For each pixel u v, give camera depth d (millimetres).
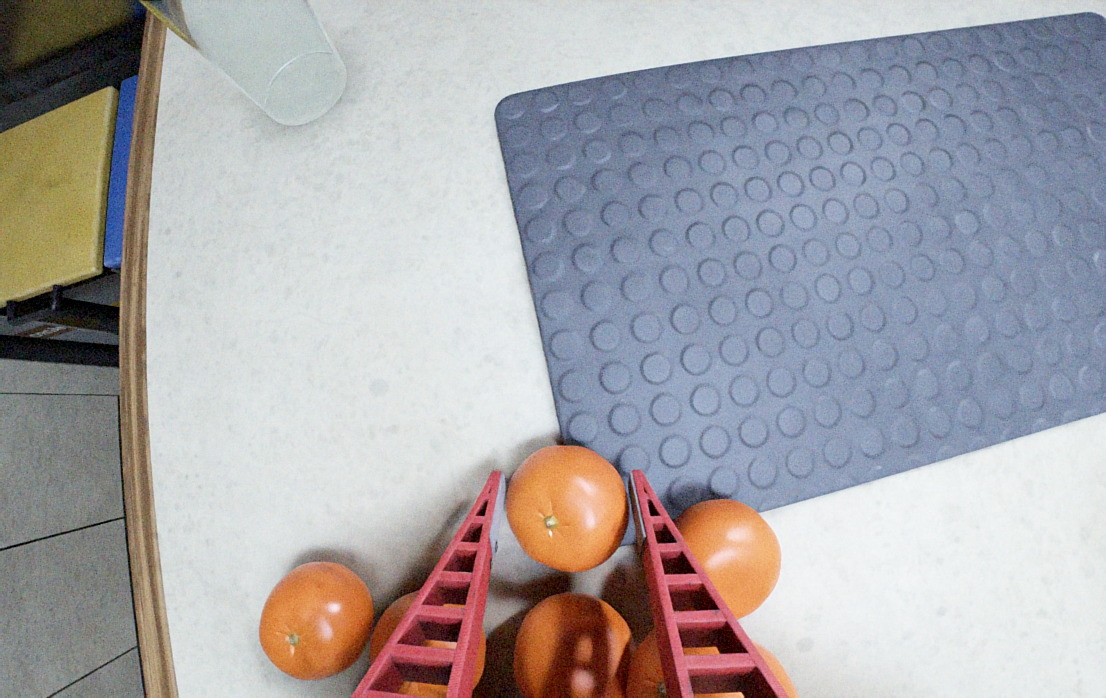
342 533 188
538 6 230
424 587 113
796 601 167
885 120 197
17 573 629
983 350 173
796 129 200
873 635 161
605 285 194
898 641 159
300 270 213
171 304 217
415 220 212
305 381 202
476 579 116
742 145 200
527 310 199
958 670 154
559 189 204
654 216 197
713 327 187
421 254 208
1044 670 150
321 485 193
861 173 193
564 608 150
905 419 172
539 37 226
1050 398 166
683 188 199
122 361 221
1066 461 164
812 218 191
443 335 200
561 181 204
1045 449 166
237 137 233
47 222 467
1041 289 175
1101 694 146
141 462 203
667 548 122
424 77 227
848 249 187
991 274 179
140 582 192
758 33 216
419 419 195
